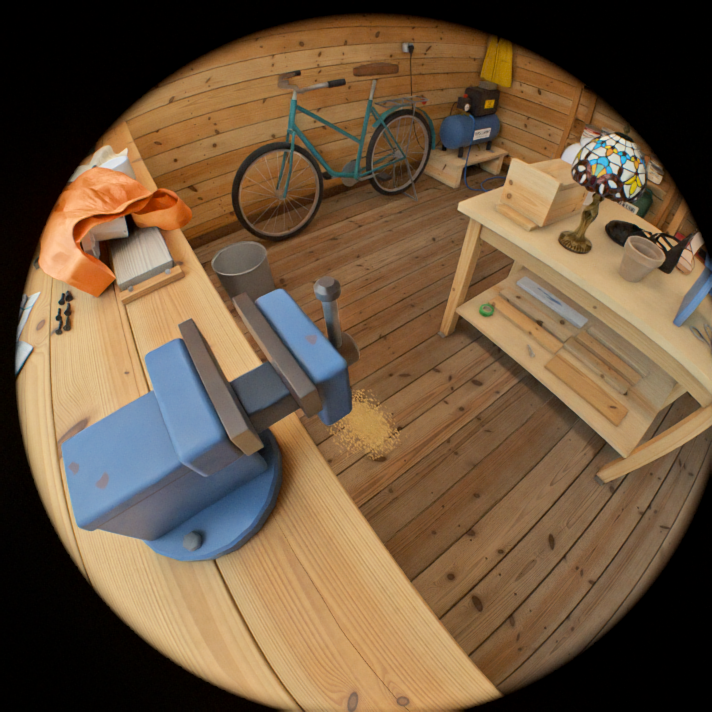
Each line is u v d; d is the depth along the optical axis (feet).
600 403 3.529
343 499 0.910
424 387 4.466
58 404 1.078
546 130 7.054
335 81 4.175
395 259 6.144
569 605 2.892
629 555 3.125
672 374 2.408
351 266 6.021
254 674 0.648
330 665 0.671
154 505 0.650
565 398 3.619
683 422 2.491
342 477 3.746
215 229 6.469
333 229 6.763
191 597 0.748
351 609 0.748
